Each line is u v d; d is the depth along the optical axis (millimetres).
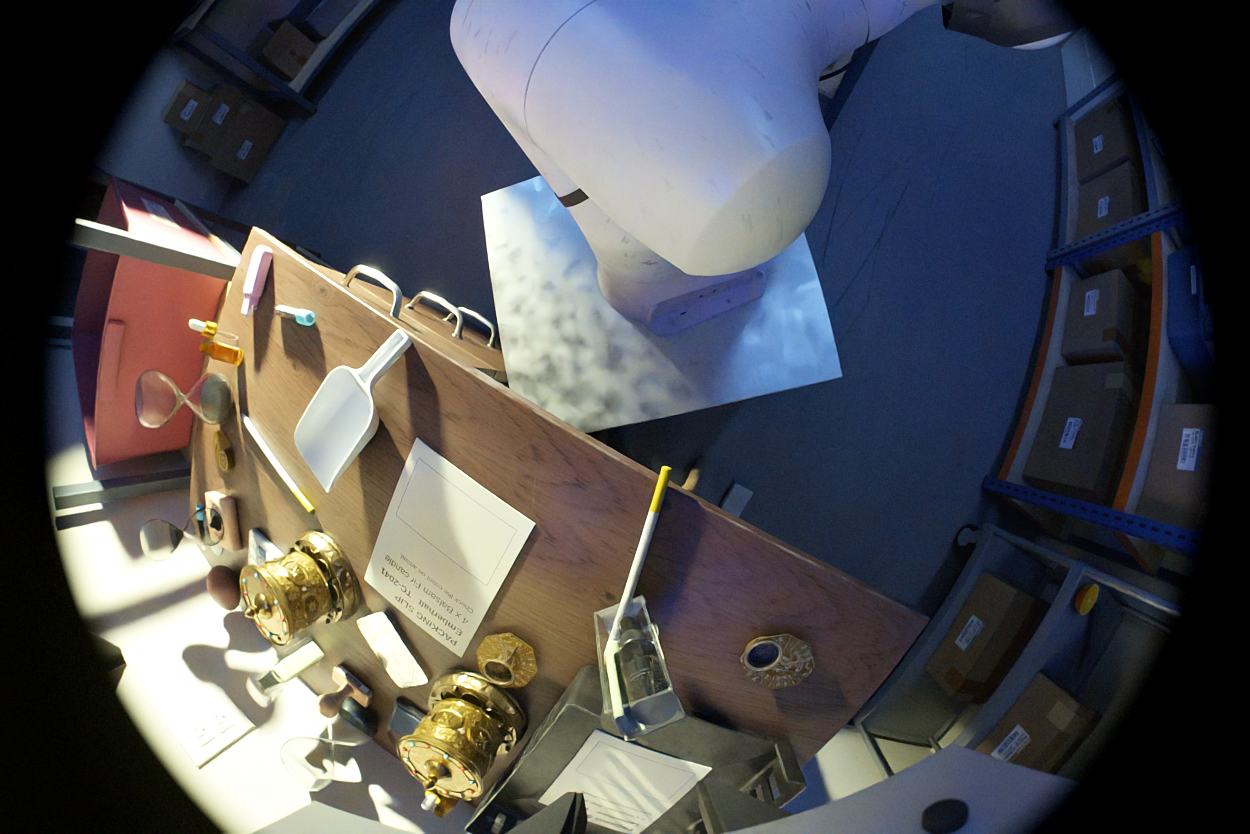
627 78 114
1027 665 455
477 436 327
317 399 313
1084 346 698
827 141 124
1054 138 847
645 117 118
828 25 126
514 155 1101
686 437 1052
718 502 1044
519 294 516
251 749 216
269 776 202
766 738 293
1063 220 803
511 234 517
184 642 256
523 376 516
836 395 1006
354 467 344
